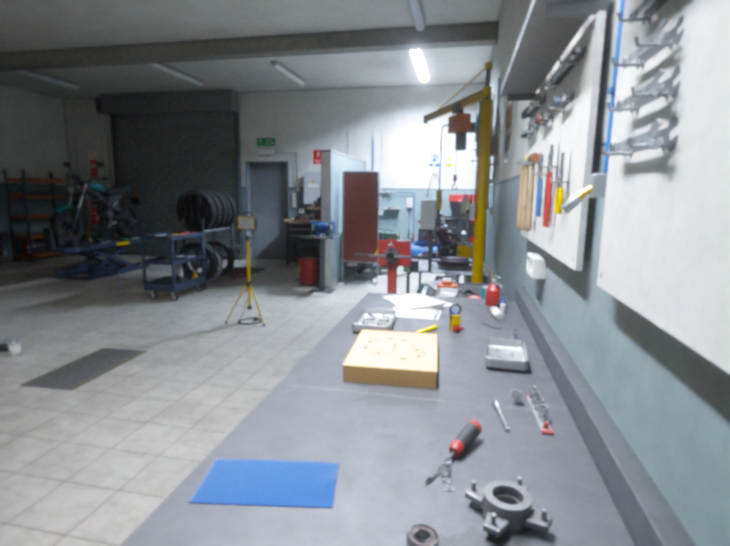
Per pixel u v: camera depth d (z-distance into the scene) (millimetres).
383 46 5649
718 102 508
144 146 9803
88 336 4477
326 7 4987
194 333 4613
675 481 639
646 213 693
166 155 9714
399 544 666
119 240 8007
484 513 719
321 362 1381
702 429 576
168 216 9905
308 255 7348
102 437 2645
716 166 506
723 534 522
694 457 592
